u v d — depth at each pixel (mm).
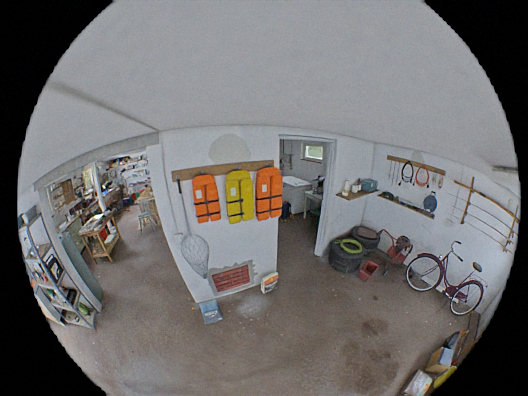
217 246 1600
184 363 845
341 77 250
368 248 2422
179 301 1671
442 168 1321
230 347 1172
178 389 487
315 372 851
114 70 95
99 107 167
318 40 133
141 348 791
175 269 2252
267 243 1924
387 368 585
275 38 140
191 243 1442
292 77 291
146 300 1514
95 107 165
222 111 666
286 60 210
